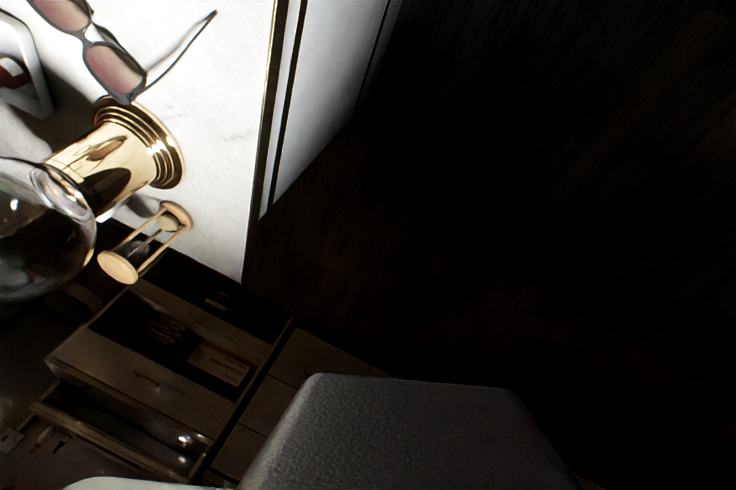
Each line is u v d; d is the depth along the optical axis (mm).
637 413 1802
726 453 1775
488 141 1215
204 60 435
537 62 1034
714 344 1418
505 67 1067
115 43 461
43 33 487
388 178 1428
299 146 772
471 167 1291
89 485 63
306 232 1763
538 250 1411
